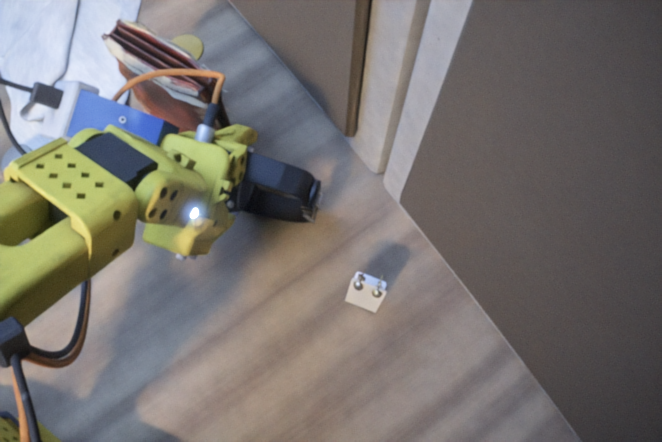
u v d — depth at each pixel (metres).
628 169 0.163
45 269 0.173
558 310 0.268
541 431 0.374
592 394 0.284
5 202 0.187
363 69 0.329
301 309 0.403
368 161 0.429
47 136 0.286
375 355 0.393
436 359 0.392
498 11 0.175
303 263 0.414
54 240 0.182
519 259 0.276
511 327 0.341
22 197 0.192
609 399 0.267
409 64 0.289
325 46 0.332
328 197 0.430
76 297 0.405
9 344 0.149
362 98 0.360
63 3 0.483
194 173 0.269
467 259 0.341
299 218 0.414
